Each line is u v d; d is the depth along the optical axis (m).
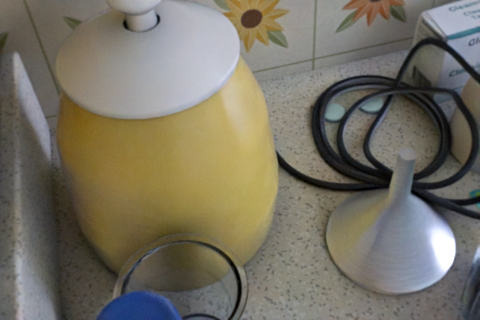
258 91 0.424
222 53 0.377
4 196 0.415
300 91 0.624
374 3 0.606
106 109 0.354
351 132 0.579
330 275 0.474
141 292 0.203
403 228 0.448
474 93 0.511
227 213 0.415
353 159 0.542
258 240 0.469
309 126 0.588
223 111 0.380
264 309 0.456
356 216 0.473
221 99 0.377
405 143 0.566
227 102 0.382
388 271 0.456
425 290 0.460
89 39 0.377
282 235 0.502
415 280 0.457
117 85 0.356
